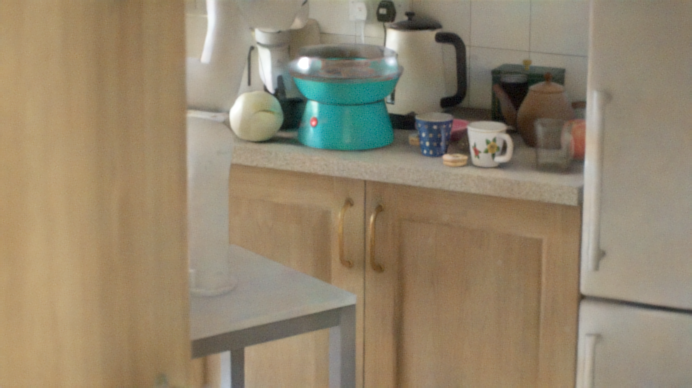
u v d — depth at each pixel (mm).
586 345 3607
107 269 2081
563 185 3651
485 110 4334
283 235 3993
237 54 3463
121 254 2105
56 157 1964
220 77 3447
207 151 3418
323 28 4494
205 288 3490
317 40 4351
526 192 3687
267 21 3534
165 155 2171
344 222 3920
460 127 4081
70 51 1966
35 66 1910
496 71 4174
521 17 4265
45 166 1947
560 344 3761
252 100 3975
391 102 4131
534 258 3752
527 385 3818
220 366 4137
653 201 3547
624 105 3532
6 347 1915
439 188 3770
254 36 4195
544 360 3784
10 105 1877
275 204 3993
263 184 3987
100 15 2011
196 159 3425
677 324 3579
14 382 1935
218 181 3451
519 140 4031
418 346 3907
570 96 4254
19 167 1903
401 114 4121
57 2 1933
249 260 3708
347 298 3482
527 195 3687
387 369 3950
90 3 1991
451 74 4373
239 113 3976
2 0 1844
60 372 2014
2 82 1860
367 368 3971
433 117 3909
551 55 4253
